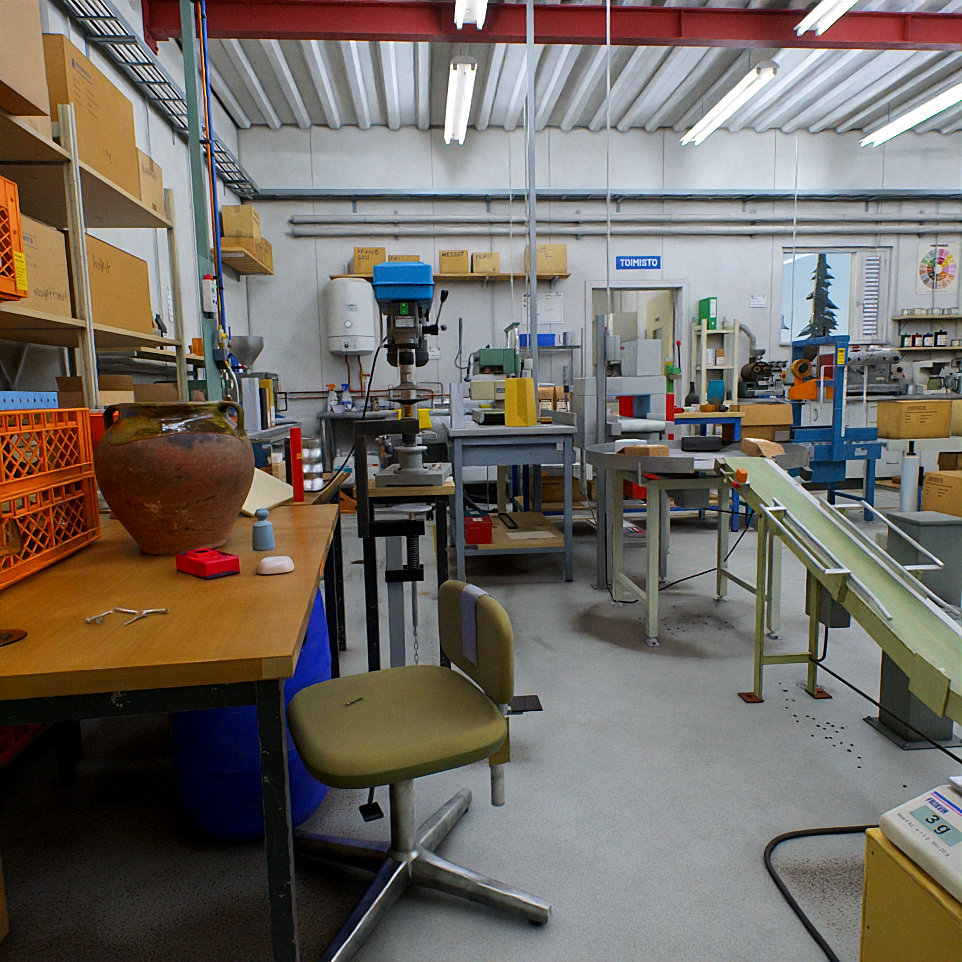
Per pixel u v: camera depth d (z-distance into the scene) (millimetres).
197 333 5395
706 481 2899
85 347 2433
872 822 1728
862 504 2230
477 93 6212
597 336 3655
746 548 4661
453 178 7008
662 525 3841
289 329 7055
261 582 1197
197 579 1226
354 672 2727
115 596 1131
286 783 902
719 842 1665
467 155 6993
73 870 1615
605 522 3771
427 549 4835
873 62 5743
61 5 3449
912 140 7334
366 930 1369
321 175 6905
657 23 4836
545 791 1891
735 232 7213
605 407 3711
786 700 2405
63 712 851
